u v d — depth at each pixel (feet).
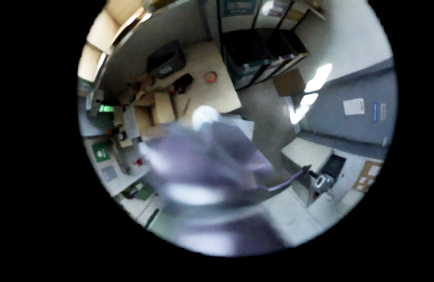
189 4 0.769
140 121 0.940
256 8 1.263
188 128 0.209
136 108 0.919
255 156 0.183
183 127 0.200
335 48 1.177
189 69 1.652
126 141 0.942
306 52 2.226
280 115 4.791
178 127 0.185
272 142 4.444
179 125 0.199
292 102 5.038
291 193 3.006
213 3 0.955
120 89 1.077
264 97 4.857
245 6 1.168
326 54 1.604
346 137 1.353
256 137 4.403
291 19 1.704
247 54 2.958
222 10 1.146
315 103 3.167
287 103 4.977
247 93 4.774
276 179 3.945
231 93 1.671
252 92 4.820
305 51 2.284
